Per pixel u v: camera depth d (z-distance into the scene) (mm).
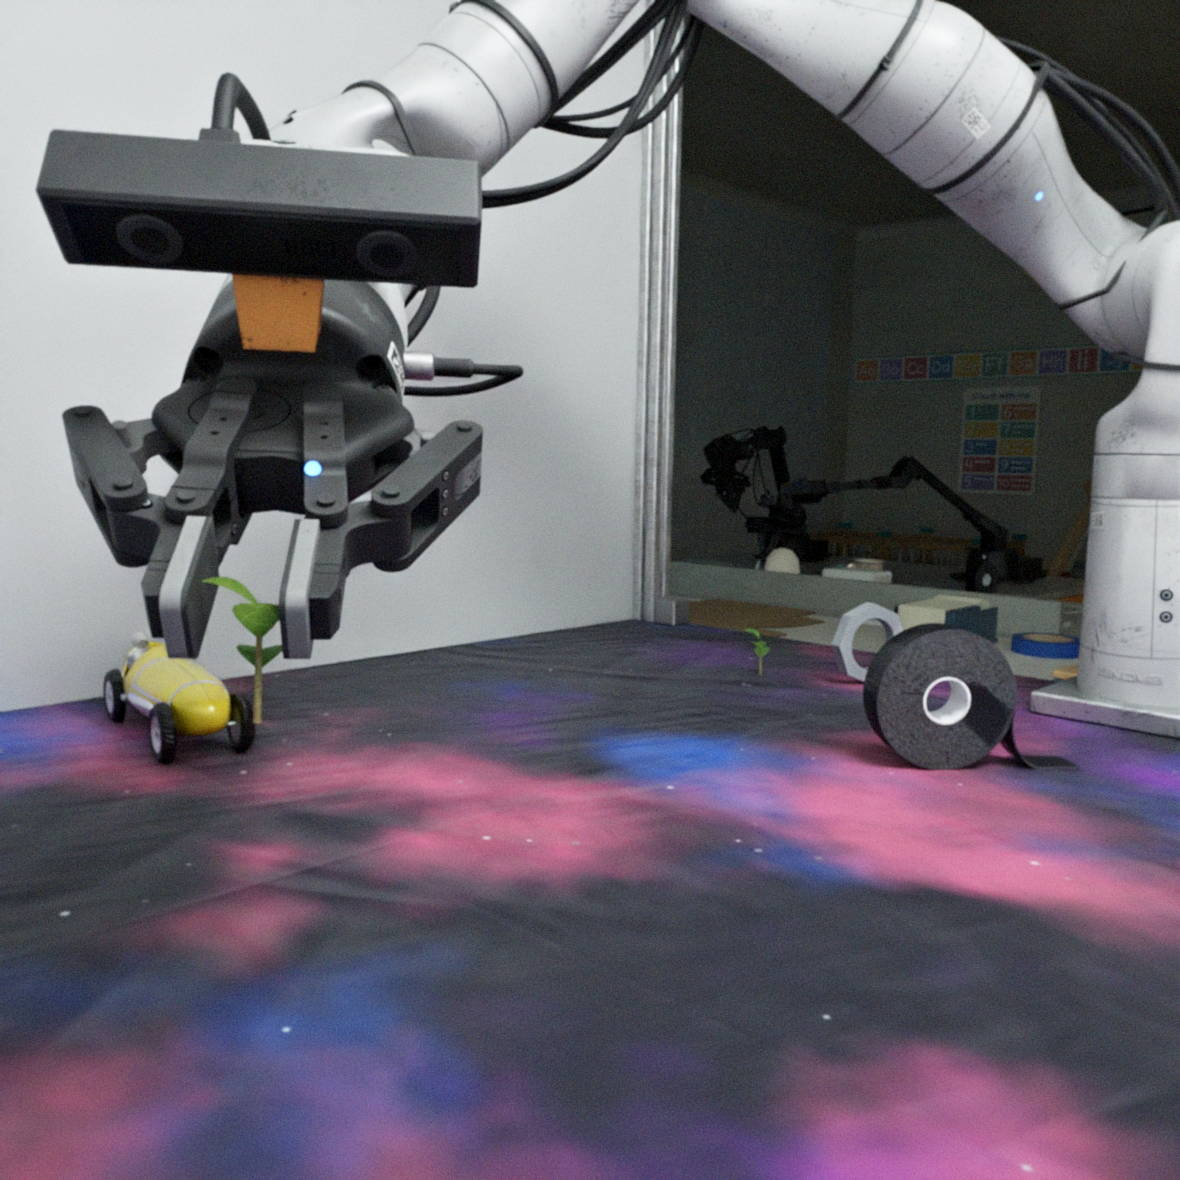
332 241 314
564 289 1052
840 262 6586
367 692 797
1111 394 5721
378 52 876
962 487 6331
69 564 741
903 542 5977
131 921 406
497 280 990
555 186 586
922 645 611
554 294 1043
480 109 537
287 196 304
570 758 633
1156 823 536
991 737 622
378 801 549
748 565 3165
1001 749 669
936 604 1788
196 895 430
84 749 635
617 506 1139
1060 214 717
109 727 686
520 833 507
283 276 326
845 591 2181
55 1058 314
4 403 701
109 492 293
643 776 600
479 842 494
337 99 514
